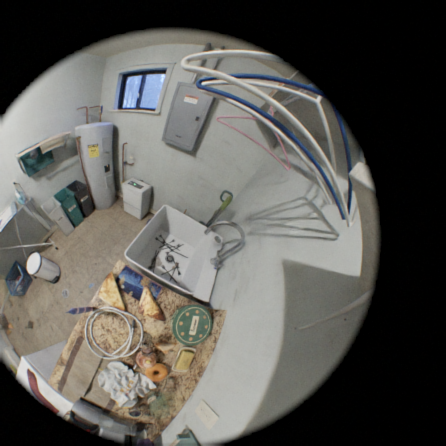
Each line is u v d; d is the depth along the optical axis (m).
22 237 0.621
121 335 0.333
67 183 1.088
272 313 0.208
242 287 0.421
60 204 0.915
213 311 0.484
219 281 0.642
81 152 0.814
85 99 0.405
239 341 0.245
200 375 0.227
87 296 0.995
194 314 0.410
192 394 0.162
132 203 1.527
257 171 0.750
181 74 0.292
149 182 1.486
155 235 1.081
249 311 0.302
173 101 0.514
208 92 0.084
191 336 0.353
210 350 0.304
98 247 1.358
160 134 0.900
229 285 0.523
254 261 0.432
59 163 0.781
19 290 0.471
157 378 0.230
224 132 0.663
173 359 0.320
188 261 1.030
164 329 0.397
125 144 1.112
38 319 0.516
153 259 0.938
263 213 0.505
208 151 0.877
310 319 0.084
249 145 0.643
